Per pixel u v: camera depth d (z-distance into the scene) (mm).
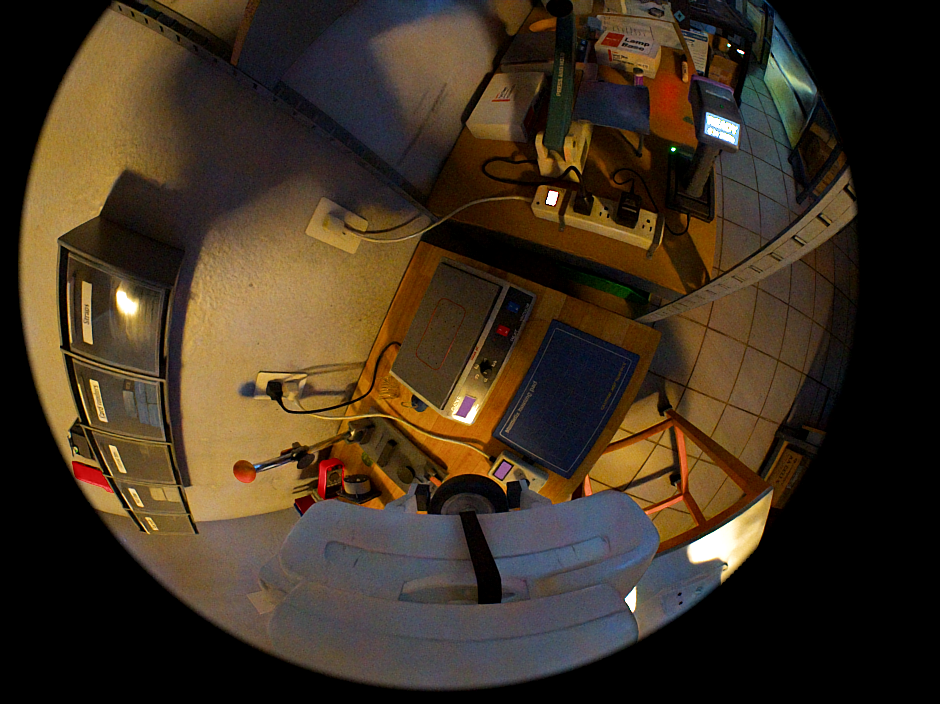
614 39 342
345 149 361
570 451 303
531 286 434
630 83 362
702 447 308
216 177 242
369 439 497
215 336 294
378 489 461
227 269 293
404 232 568
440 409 396
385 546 71
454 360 400
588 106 340
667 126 305
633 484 645
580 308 376
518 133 456
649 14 333
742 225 639
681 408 662
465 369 396
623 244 325
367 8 283
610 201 322
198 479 244
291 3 87
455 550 69
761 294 511
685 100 279
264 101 252
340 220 405
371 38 323
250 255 319
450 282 448
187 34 104
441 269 467
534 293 403
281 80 255
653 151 318
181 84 142
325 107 329
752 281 115
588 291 711
